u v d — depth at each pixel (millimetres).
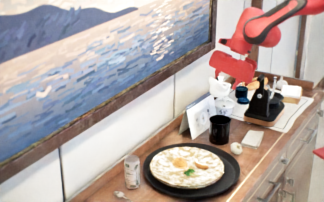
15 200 1464
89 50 1579
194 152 1970
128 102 1809
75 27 1499
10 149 1376
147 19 1828
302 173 2554
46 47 1411
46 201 1587
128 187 1790
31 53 1367
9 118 1348
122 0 1672
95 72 1630
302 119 2288
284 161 2107
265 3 2906
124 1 1683
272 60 3242
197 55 2209
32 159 1437
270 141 2105
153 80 1928
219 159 1911
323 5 1802
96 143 1754
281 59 3405
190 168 1879
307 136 2471
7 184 1422
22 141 1409
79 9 1497
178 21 2029
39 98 1431
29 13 1329
